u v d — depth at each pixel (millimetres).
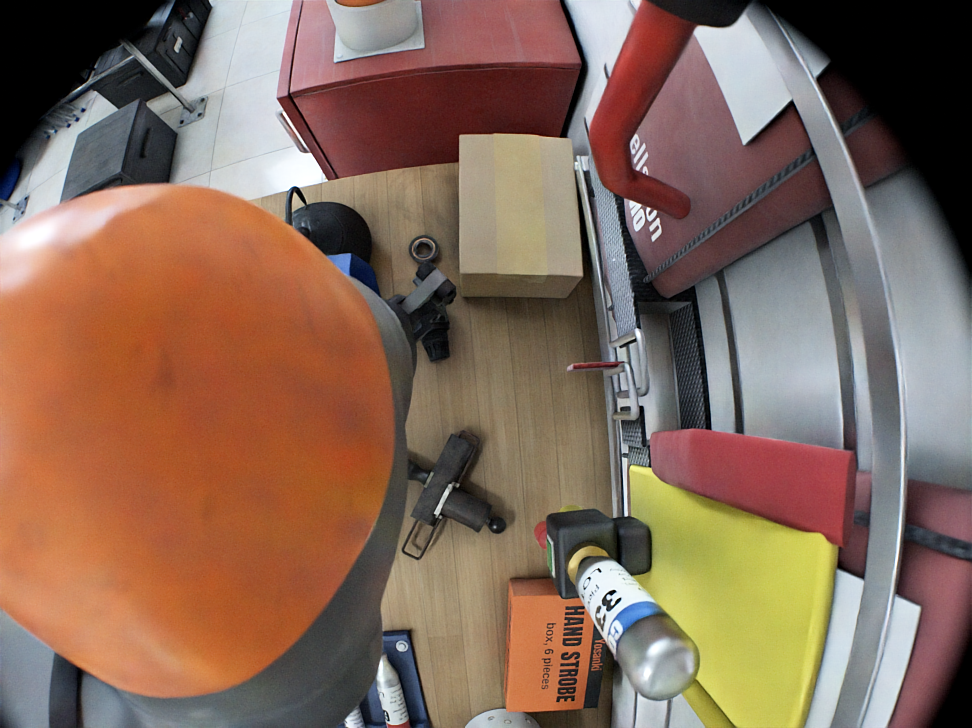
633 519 295
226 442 66
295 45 430
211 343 63
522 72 446
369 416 103
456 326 549
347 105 485
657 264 258
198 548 65
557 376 551
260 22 1333
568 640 512
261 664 88
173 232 59
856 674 95
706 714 203
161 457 58
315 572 89
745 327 229
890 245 105
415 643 578
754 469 149
